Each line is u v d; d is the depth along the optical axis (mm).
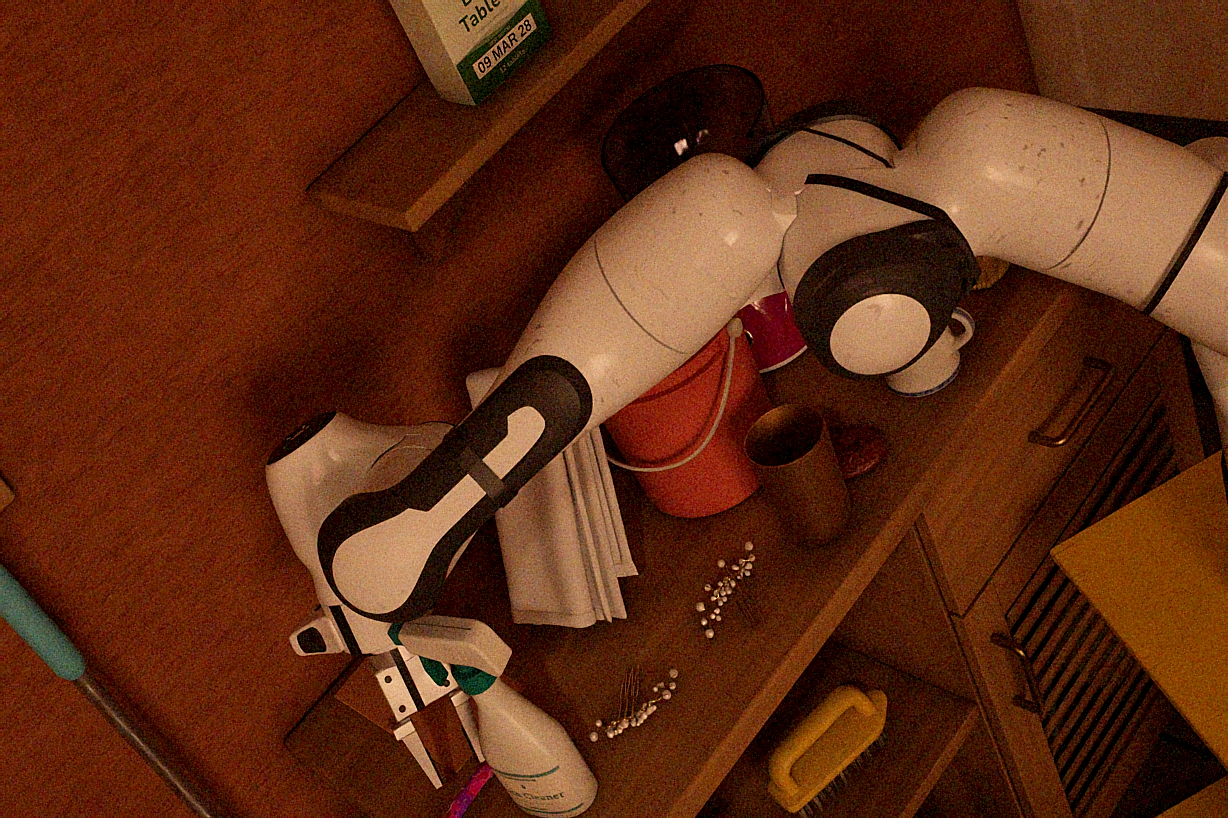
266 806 1513
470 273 1544
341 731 1478
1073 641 1682
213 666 1436
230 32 1310
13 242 1221
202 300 1346
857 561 1357
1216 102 1980
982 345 1486
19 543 1279
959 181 1007
